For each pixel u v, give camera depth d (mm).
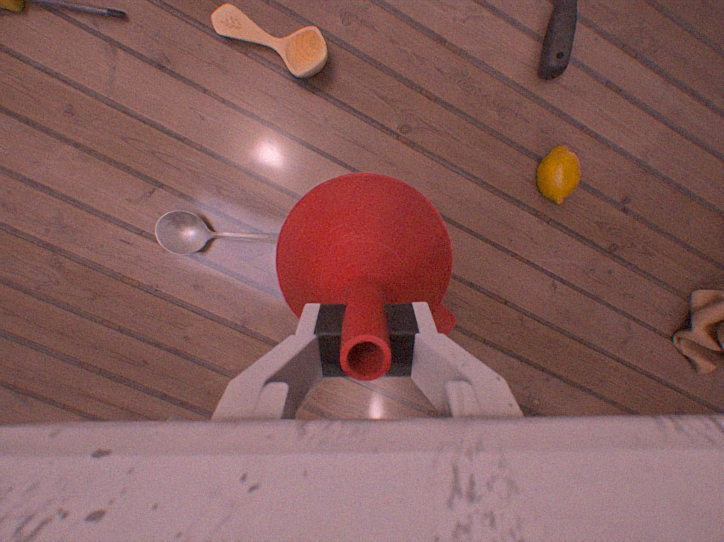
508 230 397
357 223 138
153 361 381
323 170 369
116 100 342
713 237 422
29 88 334
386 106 366
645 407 447
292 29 347
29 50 329
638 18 376
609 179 399
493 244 398
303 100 357
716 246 424
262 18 343
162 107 346
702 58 389
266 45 338
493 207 392
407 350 82
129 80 340
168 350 381
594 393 437
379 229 136
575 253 408
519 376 424
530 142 385
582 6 369
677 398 449
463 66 367
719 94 397
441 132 375
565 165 345
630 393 442
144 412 389
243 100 352
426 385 80
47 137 341
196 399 392
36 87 334
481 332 412
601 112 387
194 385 389
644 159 400
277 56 349
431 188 382
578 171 348
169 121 349
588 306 419
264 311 385
